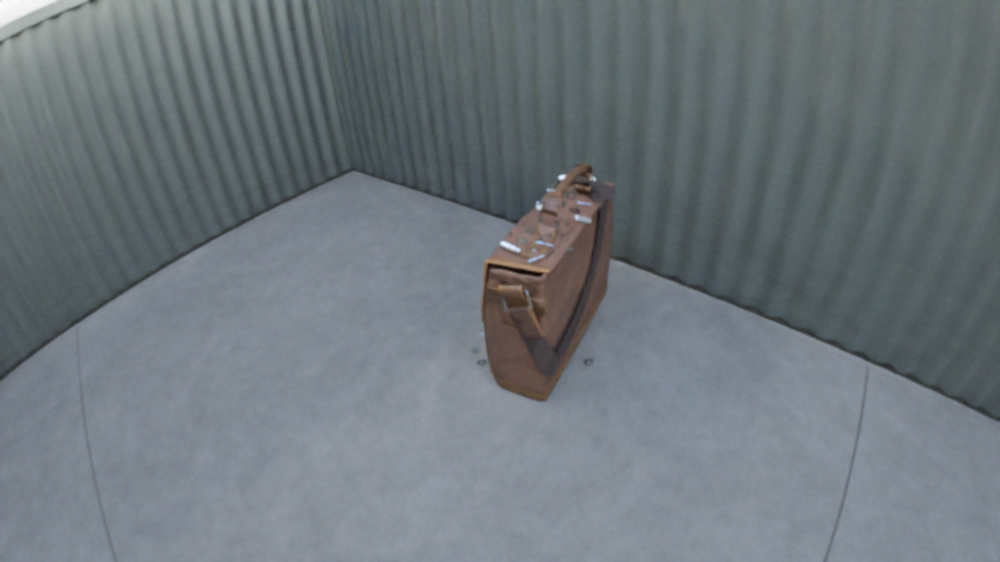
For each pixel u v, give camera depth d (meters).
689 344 0.954
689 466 0.711
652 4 0.787
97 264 1.200
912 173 0.596
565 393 0.878
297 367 0.981
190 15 1.150
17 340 0.973
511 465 0.753
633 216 1.125
